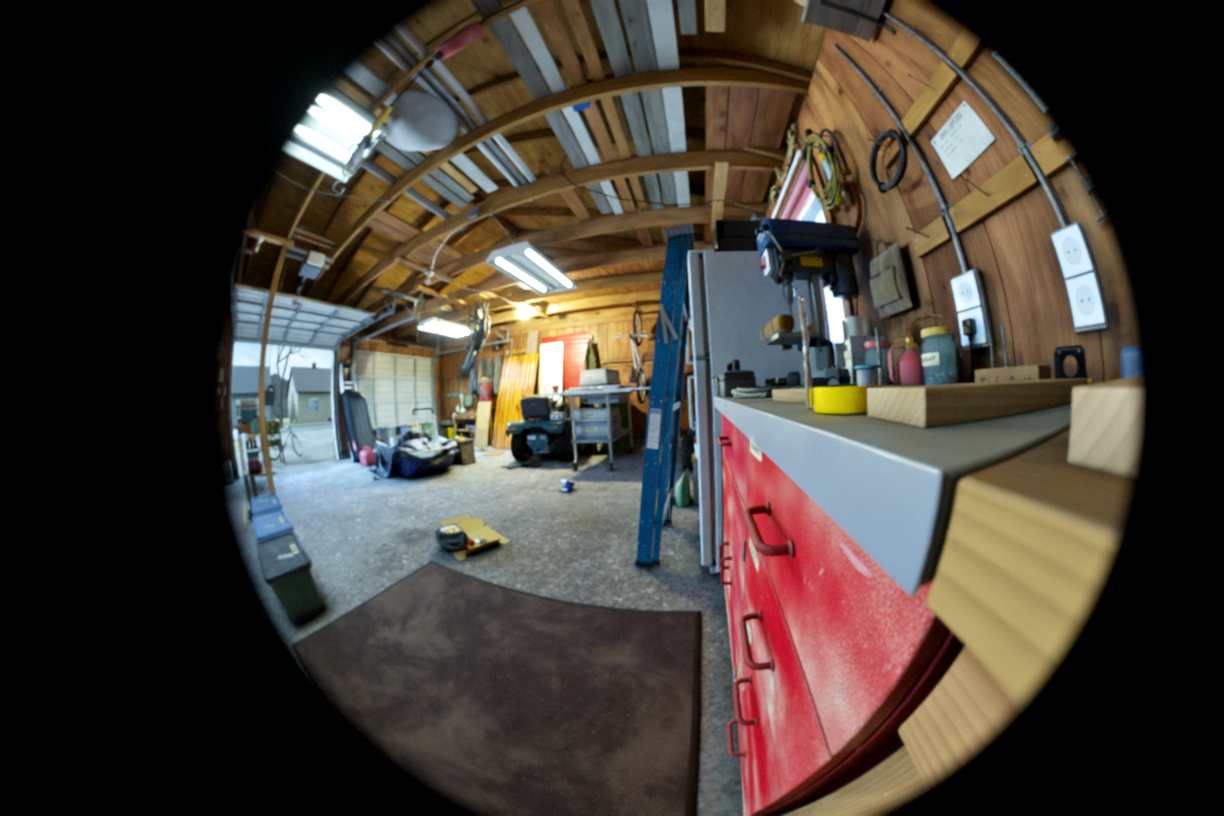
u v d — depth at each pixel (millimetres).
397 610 599
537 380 5648
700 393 1262
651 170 1633
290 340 1389
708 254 1250
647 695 561
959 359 424
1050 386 74
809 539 190
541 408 3832
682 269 1440
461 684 408
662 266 3756
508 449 4940
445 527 1344
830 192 945
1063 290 138
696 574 1306
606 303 4736
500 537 1587
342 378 2737
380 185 1483
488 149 1206
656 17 478
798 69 771
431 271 2282
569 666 655
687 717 469
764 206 2276
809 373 244
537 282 3375
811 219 2181
